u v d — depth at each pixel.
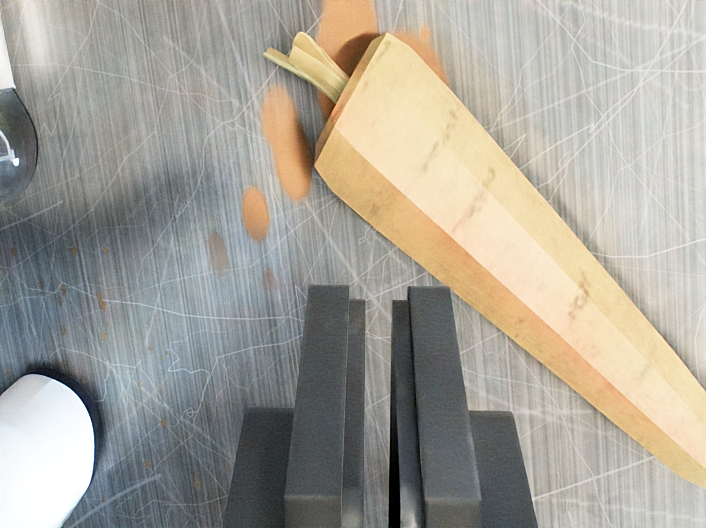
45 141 0.278
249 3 0.250
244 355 0.276
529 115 0.236
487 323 0.253
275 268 0.267
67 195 0.281
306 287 0.265
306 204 0.259
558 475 0.257
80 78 0.270
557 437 0.255
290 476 0.087
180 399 0.287
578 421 0.252
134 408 0.292
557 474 0.257
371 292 0.260
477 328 0.254
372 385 0.267
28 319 0.296
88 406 0.292
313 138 0.254
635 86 0.228
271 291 0.269
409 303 0.116
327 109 0.250
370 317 0.262
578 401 0.251
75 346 0.293
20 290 0.294
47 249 0.287
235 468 0.103
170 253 0.275
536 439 0.257
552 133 0.236
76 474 0.284
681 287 0.236
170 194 0.271
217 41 0.255
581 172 0.236
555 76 0.232
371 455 0.272
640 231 0.235
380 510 0.276
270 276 0.268
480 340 0.254
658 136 0.229
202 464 0.290
